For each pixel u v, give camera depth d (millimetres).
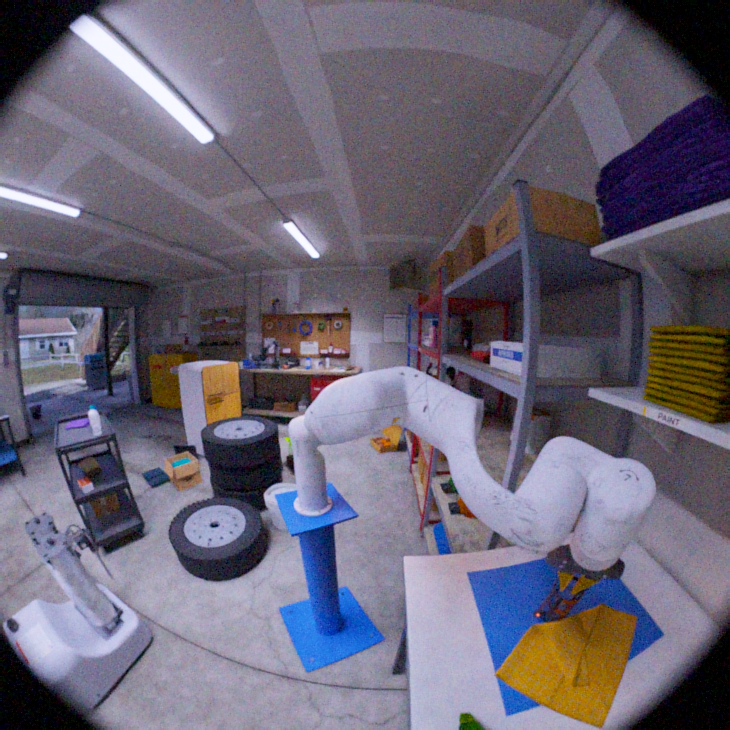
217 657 556
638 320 451
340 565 1315
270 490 1728
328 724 333
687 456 266
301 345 4242
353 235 2707
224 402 2700
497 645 246
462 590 405
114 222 1420
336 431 374
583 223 510
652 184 188
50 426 2265
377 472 2546
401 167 1375
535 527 167
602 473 166
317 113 870
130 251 2196
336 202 1909
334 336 4179
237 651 623
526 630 258
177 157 974
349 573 1250
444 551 1194
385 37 418
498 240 753
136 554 999
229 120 808
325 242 2929
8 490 711
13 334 1354
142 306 4180
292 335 4233
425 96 732
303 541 711
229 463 1623
